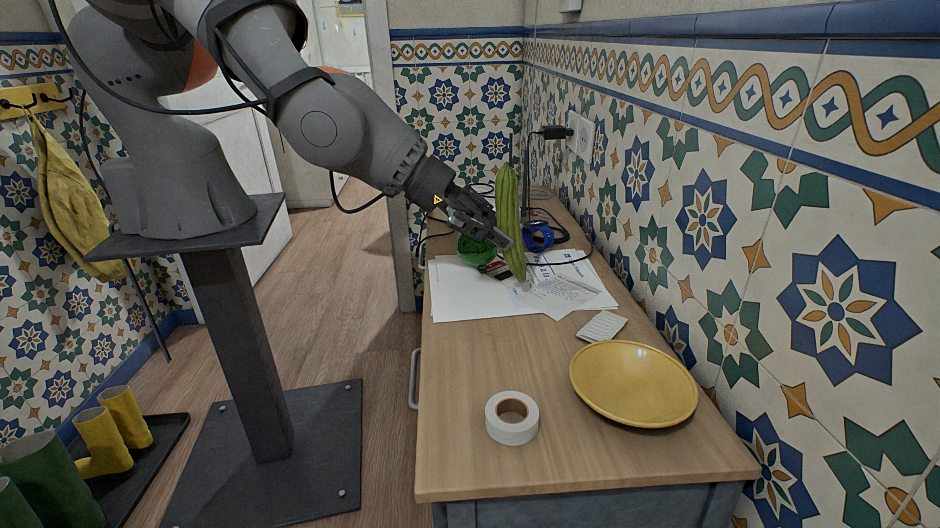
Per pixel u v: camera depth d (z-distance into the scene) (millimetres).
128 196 951
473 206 638
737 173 476
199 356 1858
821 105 371
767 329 444
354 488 1289
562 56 1111
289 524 1208
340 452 1399
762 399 458
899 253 315
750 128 454
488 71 1648
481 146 1776
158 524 1229
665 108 619
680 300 605
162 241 941
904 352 315
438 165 624
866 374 344
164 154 899
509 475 438
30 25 1431
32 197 1395
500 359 592
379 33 1557
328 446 1421
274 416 1301
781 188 417
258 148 2496
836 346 368
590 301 710
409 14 1546
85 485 1146
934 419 300
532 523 486
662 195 639
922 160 298
